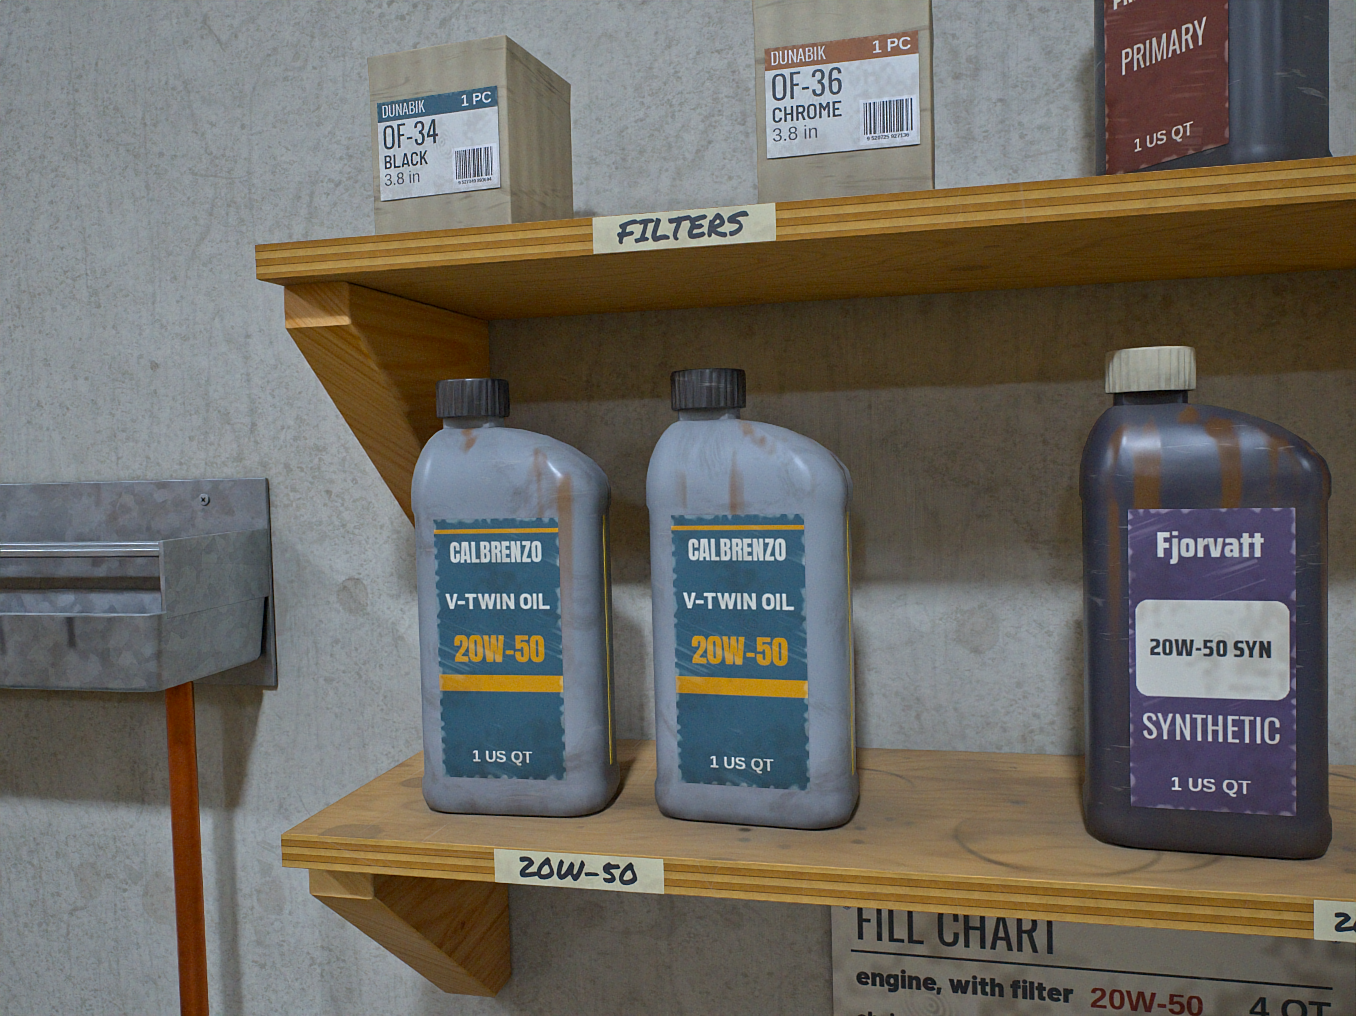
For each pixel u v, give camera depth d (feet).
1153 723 1.650
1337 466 2.061
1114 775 1.676
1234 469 1.601
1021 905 1.573
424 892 2.085
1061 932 2.206
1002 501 2.206
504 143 1.874
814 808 1.781
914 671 2.263
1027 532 2.197
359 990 2.605
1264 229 1.616
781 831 1.796
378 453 2.134
